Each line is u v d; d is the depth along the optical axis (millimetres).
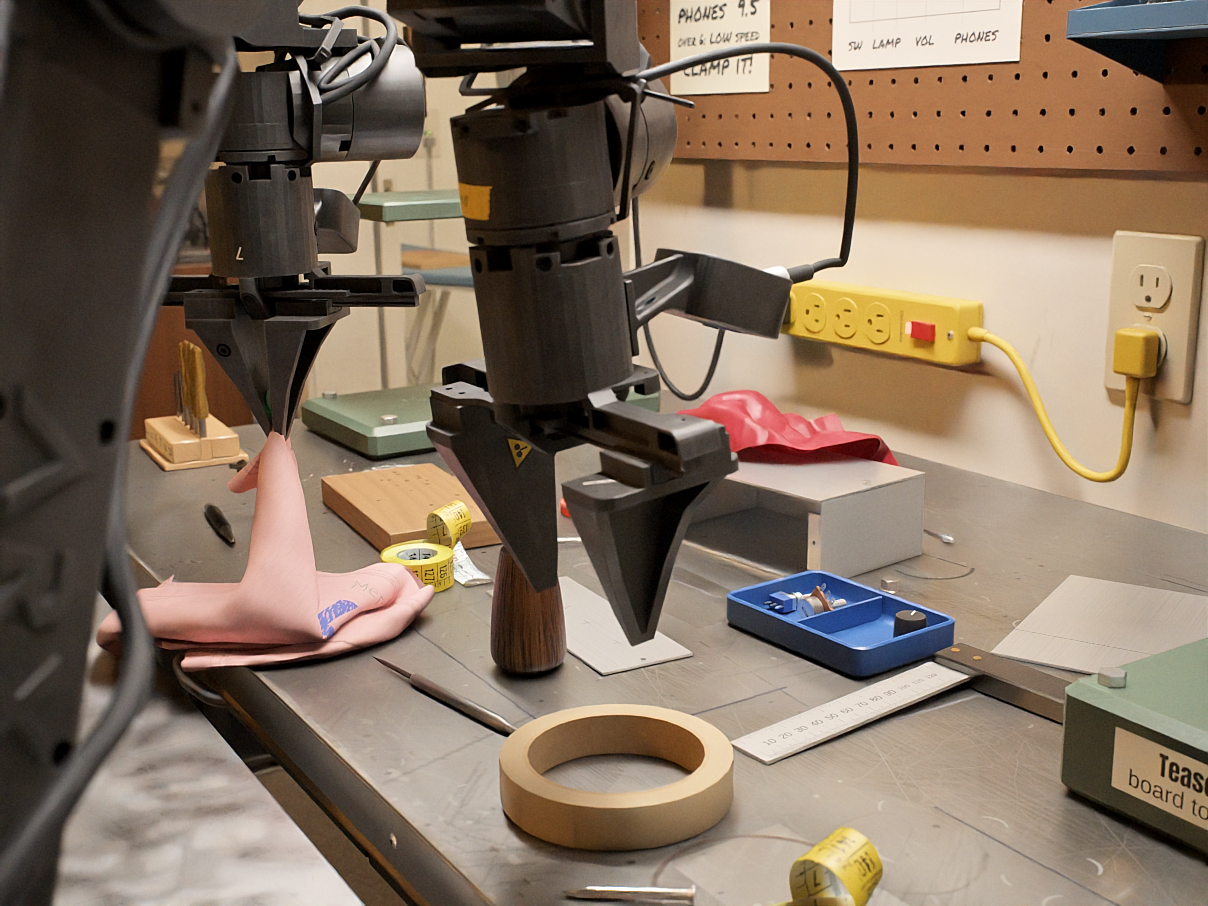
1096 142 972
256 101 726
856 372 1246
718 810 577
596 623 802
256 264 746
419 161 3489
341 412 1259
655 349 1510
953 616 808
